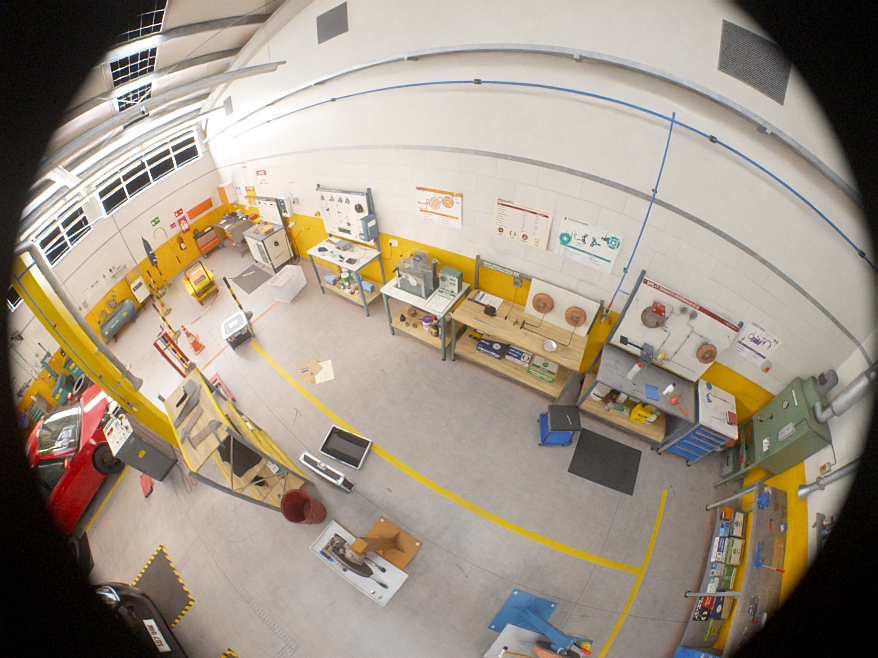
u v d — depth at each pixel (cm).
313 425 293.0
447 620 149.4
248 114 306.5
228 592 130.9
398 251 370.7
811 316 90.2
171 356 357.4
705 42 49.4
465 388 330.7
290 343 382.7
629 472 238.2
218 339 388.8
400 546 203.4
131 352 358.5
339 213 363.6
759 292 130.8
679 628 83.8
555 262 255.7
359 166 302.7
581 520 211.1
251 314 428.1
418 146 246.2
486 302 313.5
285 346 378.5
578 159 178.7
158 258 489.6
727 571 98.2
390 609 156.2
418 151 250.9
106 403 189.8
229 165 481.3
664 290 190.2
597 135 156.1
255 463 175.3
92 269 285.4
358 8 140.8
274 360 359.6
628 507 210.5
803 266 83.9
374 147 271.8
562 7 89.6
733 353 177.0
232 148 426.7
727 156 97.3
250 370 345.4
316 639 119.4
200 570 137.1
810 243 70.3
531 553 194.2
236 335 363.4
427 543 207.2
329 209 369.6
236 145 410.8
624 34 83.9
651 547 170.5
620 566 165.6
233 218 575.5
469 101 188.7
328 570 179.0
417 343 381.2
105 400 191.3
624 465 245.3
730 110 72.0
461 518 225.0
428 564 191.9
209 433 137.0
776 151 61.8
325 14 151.1
